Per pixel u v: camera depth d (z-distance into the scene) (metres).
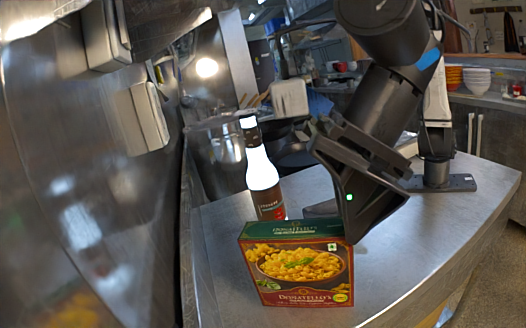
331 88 2.554
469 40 1.355
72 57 0.166
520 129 0.788
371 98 0.183
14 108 0.081
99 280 0.126
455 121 1.239
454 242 0.305
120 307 0.135
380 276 0.305
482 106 1.008
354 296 0.288
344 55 2.995
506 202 0.352
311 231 0.253
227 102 2.806
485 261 0.471
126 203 0.233
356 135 0.178
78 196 0.139
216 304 0.314
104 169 0.201
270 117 1.727
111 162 0.224
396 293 0.268
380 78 0.178
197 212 0.539
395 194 0.202
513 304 0.566
